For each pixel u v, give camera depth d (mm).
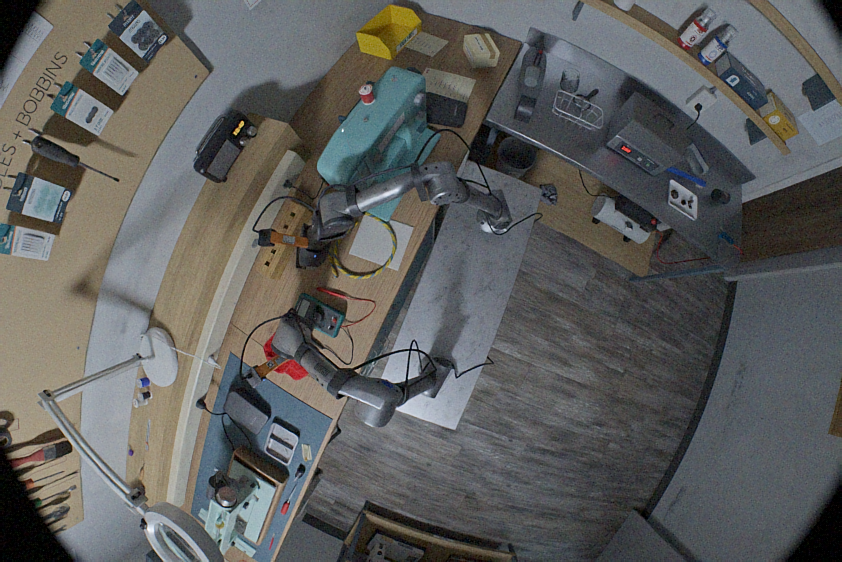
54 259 277
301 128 927
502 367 1634
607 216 1453
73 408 333
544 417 1575
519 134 922
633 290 1701
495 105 937
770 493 583
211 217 667
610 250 1583
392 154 807
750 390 1110
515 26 945
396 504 1474
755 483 715
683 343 1629
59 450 247
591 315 1678
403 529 1317
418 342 872
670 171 901
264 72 689
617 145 871
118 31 221
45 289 262
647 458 1485
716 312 1660
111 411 480
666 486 1350
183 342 610
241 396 721
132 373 569
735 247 855
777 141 501
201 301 649
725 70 494
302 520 1350
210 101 565
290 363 738
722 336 1579
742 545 526
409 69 653
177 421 625
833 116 315
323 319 782
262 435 751
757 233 1387
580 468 1500
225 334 809
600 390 1595
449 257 913
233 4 440
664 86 813
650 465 1472
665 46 552
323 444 755
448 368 736
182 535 189
